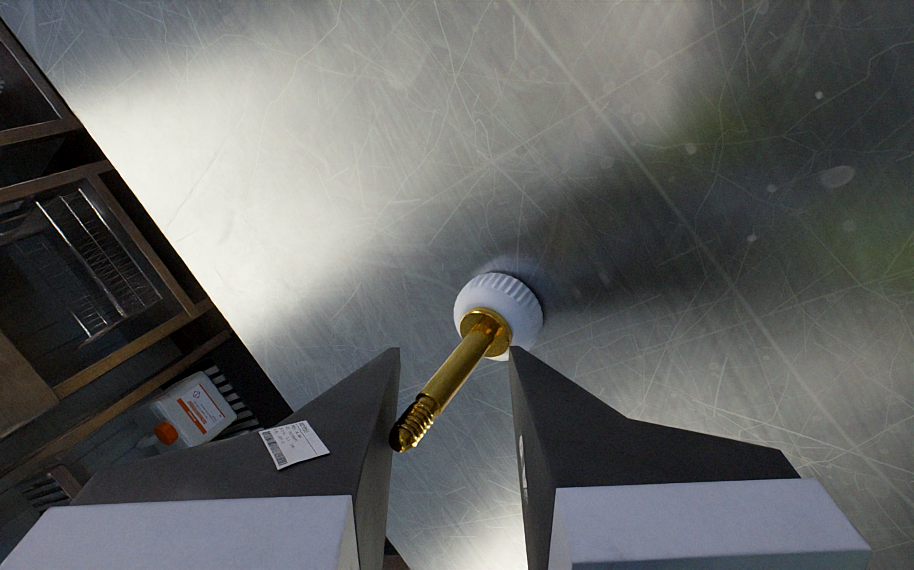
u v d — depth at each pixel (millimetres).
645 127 111
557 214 128
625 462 81
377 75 132
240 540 64
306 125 148
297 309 185
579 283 134
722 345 125
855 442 121
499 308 133
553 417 95
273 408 1711
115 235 1539
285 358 201
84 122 190
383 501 101
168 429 1547
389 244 154
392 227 151
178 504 68
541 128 120
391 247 155
